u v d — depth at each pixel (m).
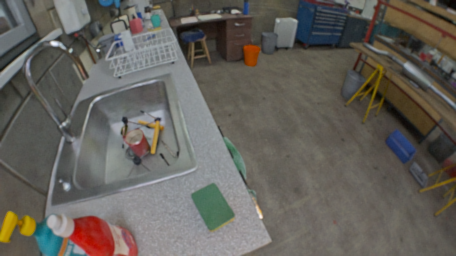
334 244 0.960
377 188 1.203
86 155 0.513
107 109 0.728
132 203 0.375
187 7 2.309
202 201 0.354
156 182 0.415
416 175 1.204
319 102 2.019
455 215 0.778
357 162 1.413
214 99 2.059
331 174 1.356
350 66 2.803
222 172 0.436
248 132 1.708
